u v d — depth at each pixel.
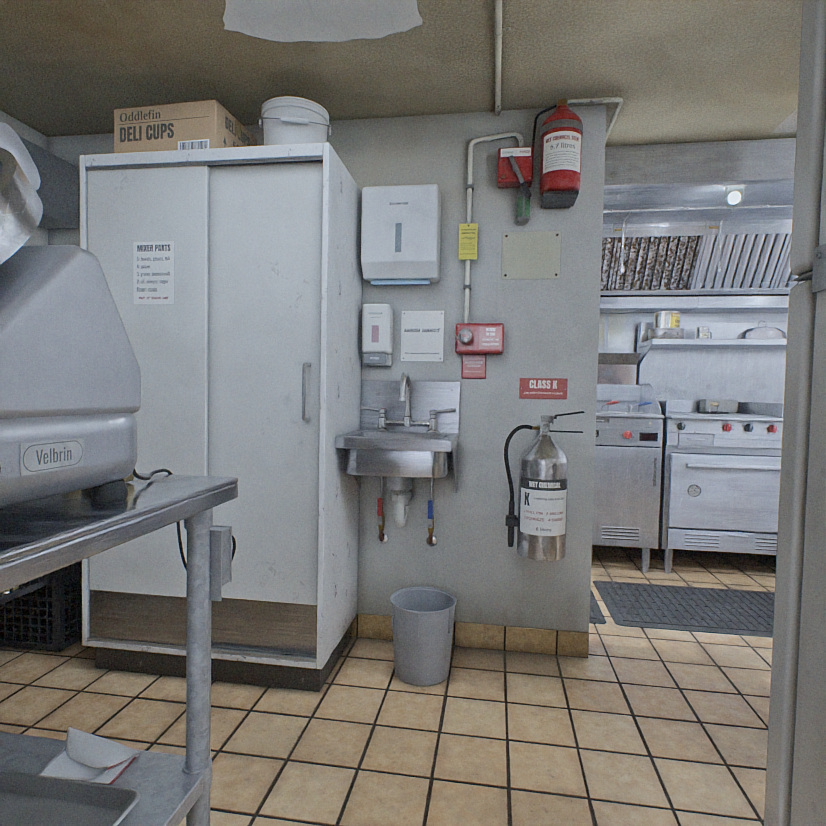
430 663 1.893
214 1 1.539
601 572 3.161
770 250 3.407
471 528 2.180
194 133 1.888
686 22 1.586
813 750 0.591
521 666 2.051
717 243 3.399
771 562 3.421
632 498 3.124
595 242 2.068
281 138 1.881
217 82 1.946
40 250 0.726
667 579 3.063
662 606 2.637
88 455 0.755
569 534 2.122
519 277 2.113
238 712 1.724
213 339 1.850
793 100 1.988
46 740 1.137
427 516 2.205
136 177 1.845
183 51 1.770
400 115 2.152
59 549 0.645
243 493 1.854
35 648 2.091
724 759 1.546
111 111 2.166
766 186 2.761
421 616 1.871
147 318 1.858
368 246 2.068
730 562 3.406
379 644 2.206
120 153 1.843
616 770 1.491
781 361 3.593
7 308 0.638
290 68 1.852
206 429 1.849
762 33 1.628
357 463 1.893
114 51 1.778
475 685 1.911
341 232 1.892
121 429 0.820
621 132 2.255
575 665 2.066
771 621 2.484
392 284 2.192
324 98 2.038
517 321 2.122
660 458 3.093
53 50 1.779
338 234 1.857
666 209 3.016
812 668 0.596
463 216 2.139
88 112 2.178
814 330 0.625
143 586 1.898
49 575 2.030
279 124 1.878
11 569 0.581
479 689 1.886
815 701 0.589
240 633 1.874
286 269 1.802
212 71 1.879
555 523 1.941
